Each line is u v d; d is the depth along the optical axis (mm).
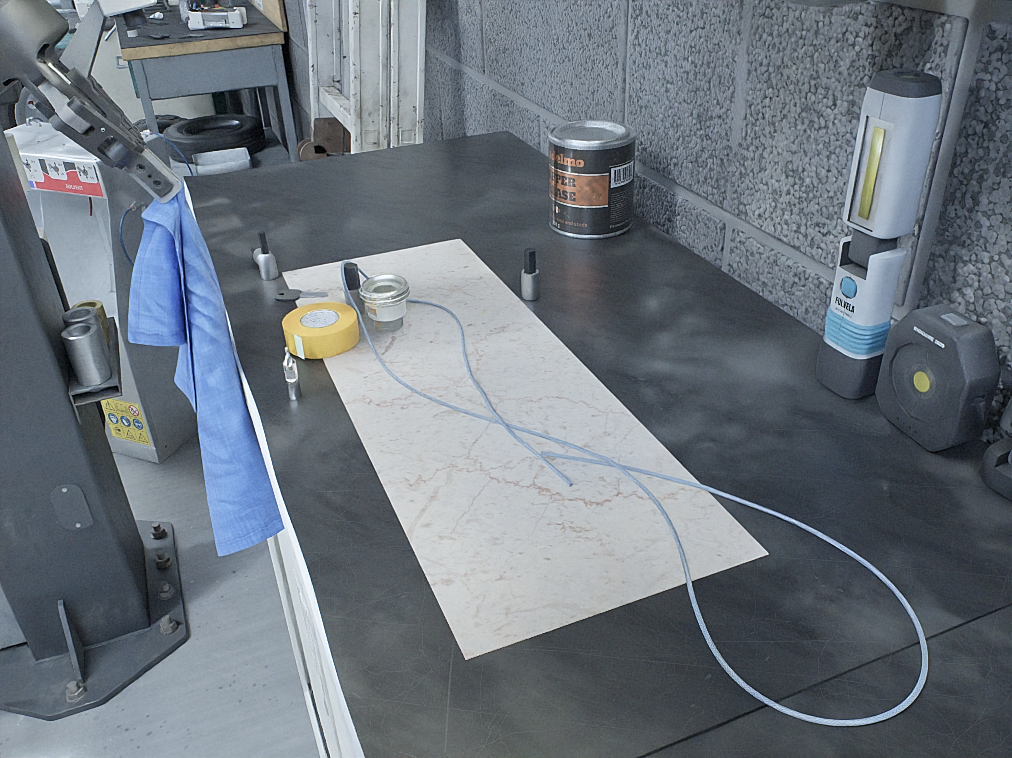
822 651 465
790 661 461
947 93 610
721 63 836
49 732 1701
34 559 1709
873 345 644
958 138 609
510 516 565
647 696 445
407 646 478
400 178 1140
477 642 477
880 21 649
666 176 975
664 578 513
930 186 646
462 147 1245
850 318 640
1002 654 460
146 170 659
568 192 929
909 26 626
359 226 1002
